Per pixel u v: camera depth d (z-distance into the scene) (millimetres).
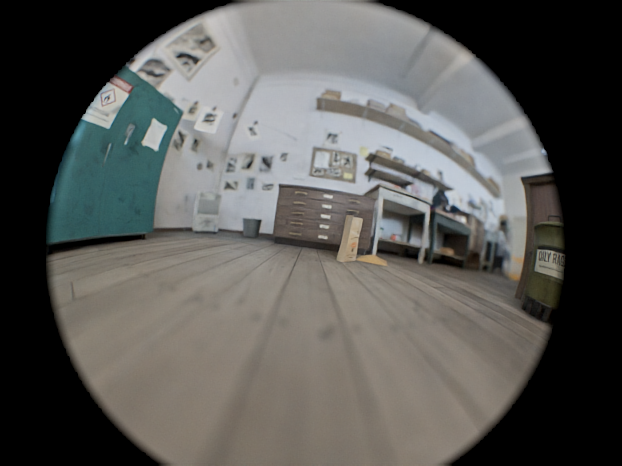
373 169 1703
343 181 1969
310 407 87
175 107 436
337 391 108
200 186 1647
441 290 469
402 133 1768
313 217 1355
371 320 267
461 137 1545
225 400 75
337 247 1427
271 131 1874
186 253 556
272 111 1801
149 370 59
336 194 1316
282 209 1352
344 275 606
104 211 250
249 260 641
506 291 354
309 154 1929
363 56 836
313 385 116
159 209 1031
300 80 1636
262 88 1684
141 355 68
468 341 133
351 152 1898
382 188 1403
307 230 1374
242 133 1880
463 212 1502
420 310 302
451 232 1634
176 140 913
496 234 1327
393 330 227
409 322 250
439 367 108
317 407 87
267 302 302
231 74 986
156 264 338
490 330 126
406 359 145
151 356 77
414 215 1830
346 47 708
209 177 1787
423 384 91
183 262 432
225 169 1981
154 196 639
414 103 1528
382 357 159
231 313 232
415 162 1850
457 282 624
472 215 1332
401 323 249
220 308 238
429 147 1693
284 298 334
